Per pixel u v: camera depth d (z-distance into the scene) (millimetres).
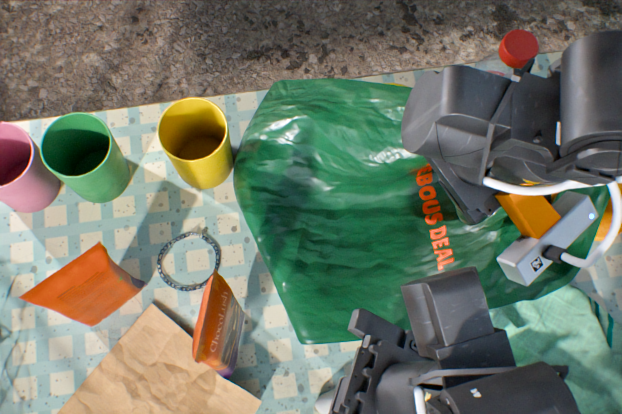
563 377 438
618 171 428
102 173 724
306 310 733
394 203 797
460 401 416
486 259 727
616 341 747
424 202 797
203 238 786
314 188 788
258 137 777
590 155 411
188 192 802
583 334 744
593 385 735
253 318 759
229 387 713
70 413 724
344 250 775
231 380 739
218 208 797
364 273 765
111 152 718
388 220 791
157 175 808
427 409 448
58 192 799
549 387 415
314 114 756
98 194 765
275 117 779
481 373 447
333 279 755
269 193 768
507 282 716
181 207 797
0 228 787
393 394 540
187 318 758
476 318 470
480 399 415
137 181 806
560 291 755
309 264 753
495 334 469
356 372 561
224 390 717
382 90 743
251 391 735
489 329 470
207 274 773
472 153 463
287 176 781
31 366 741
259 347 749
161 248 782
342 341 729
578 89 416
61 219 791
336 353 748
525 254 560
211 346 575
